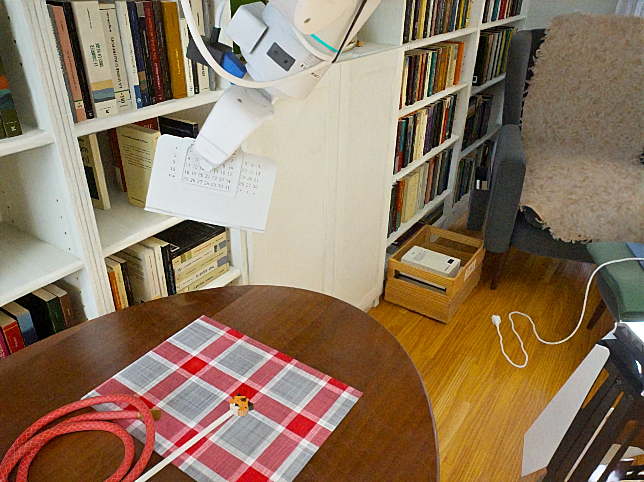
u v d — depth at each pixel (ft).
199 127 3.924
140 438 2.141
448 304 6.697
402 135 6.499
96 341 2.680
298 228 4.799
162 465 2.002
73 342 2.670
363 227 6.006
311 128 4.504
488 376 6.033
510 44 7.549
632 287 5.413
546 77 7.976
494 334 6.720
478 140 9.408
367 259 6.377
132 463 2.041
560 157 7.893
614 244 6.230
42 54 2.482
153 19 3.037
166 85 3.247
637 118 7.813
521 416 5.513
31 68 2.513
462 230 9.335
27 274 2.864
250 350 2.631
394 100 5.678
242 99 1.900
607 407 3.660
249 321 2.850
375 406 2.323
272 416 2.254
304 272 5.135
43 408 2.281
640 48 7.597
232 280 4.457
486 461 5.006
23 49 2.485
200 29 3.342
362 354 2.628
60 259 3.011
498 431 5.329
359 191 5.648
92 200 3.610
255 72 1.947
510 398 5.736
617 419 3.554
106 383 2.412
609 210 6.473
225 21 3.385
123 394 2.272
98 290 3.144
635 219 6.440
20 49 2.499
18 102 2.710
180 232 4.011
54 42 2.512
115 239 3.236
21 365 2.516
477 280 7.678
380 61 5.157
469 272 7.072
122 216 3.525
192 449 2.097
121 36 2.910
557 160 7.697
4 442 2.123
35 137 2.588
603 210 6.563
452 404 5.637
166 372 2.481
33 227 3.214
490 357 6.325
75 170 2.791
